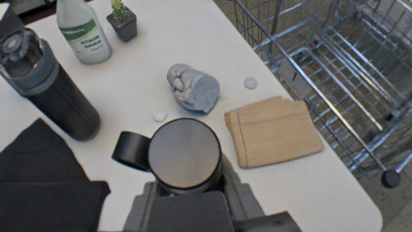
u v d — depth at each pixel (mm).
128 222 114
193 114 432
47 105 306
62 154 380
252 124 389
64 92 322
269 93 447
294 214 288
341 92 1261
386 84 1240
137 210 127
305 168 336
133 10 651
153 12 639
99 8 669
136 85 486
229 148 379
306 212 286
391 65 1325
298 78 650
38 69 275
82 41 480
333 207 283
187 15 621
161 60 527
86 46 491
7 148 370
